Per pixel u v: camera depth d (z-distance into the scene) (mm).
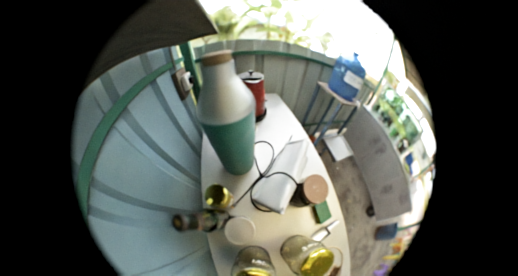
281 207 208
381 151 574
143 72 147
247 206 312
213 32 223
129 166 124
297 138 465
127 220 71
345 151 705
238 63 539
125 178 104
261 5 936
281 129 495
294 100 925
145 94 175
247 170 358
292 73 656
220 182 356
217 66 109
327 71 625
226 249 227
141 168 165
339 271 108
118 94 72
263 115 526
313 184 234
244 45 436
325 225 253
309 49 475
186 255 188
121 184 88
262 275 94
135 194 122
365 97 912
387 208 360
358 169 1160
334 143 752
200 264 217
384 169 525
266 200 259
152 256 72
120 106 78
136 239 63
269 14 1107
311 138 1187
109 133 65
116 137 87
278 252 221
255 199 300
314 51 475
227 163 286
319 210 270
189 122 535
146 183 172
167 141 310
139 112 162
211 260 303
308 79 708
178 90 380
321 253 106
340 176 1132
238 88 148
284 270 176
